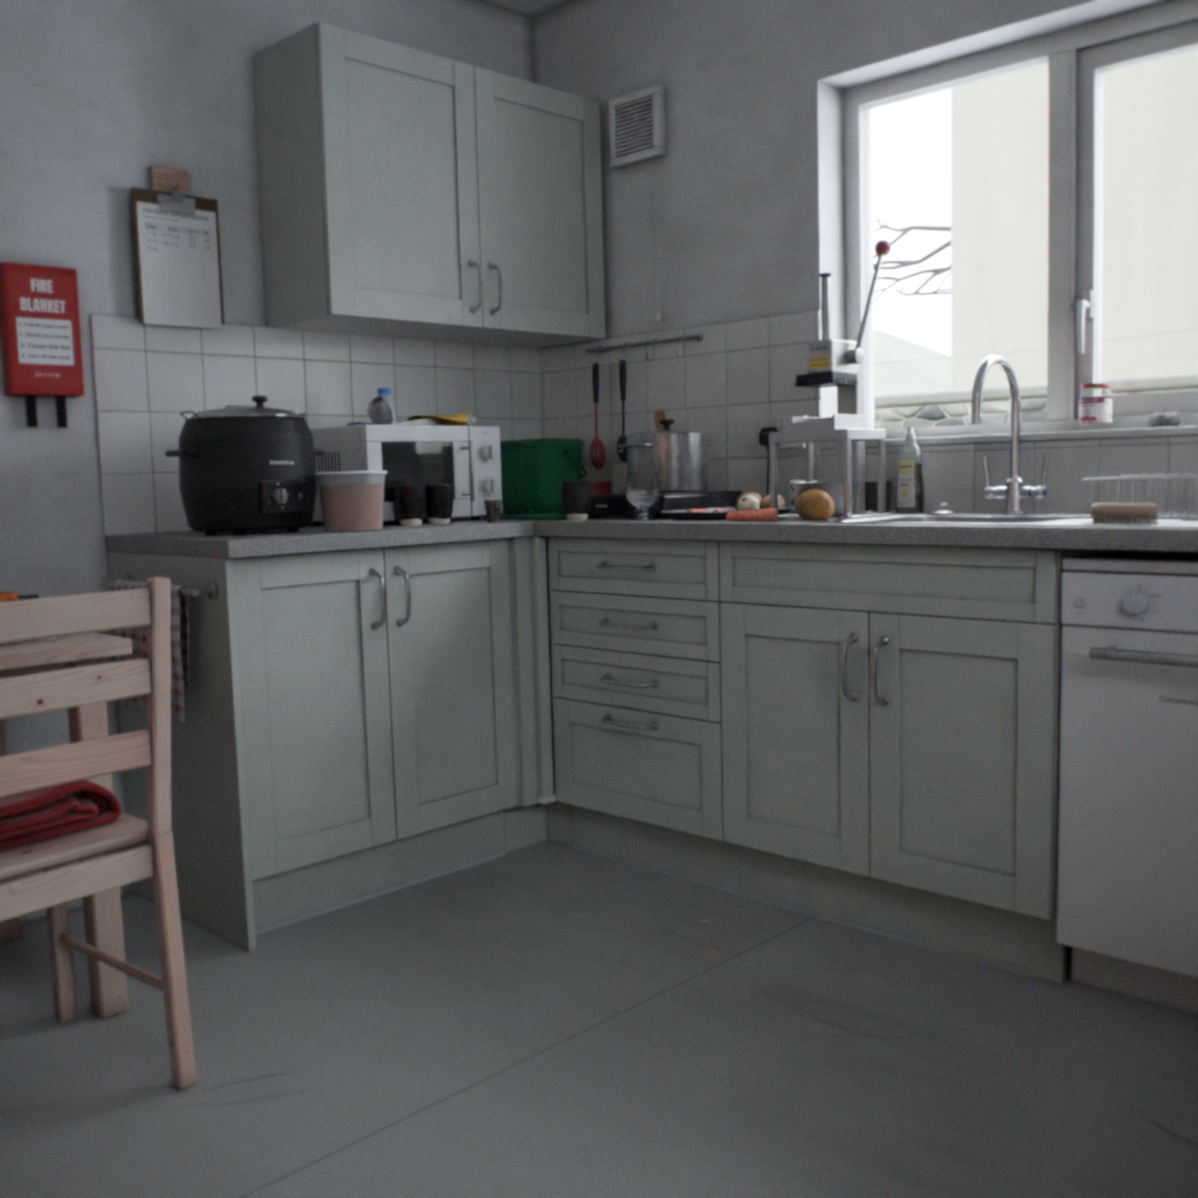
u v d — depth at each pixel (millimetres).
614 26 3600
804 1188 1698
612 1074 2043
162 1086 2034
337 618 2770
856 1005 2282
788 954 2535
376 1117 1921
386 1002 2351
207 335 3099
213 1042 2195
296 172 3057
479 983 2430
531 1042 2168
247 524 2724
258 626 2615
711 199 3406
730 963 2497
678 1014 2266
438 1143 1841
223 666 2577
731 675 2773
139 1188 1734
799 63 3161
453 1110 1938
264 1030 2240
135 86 2933
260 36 3167
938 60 2990
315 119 2978
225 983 2457
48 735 2867
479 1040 2181
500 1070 2067
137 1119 1928
